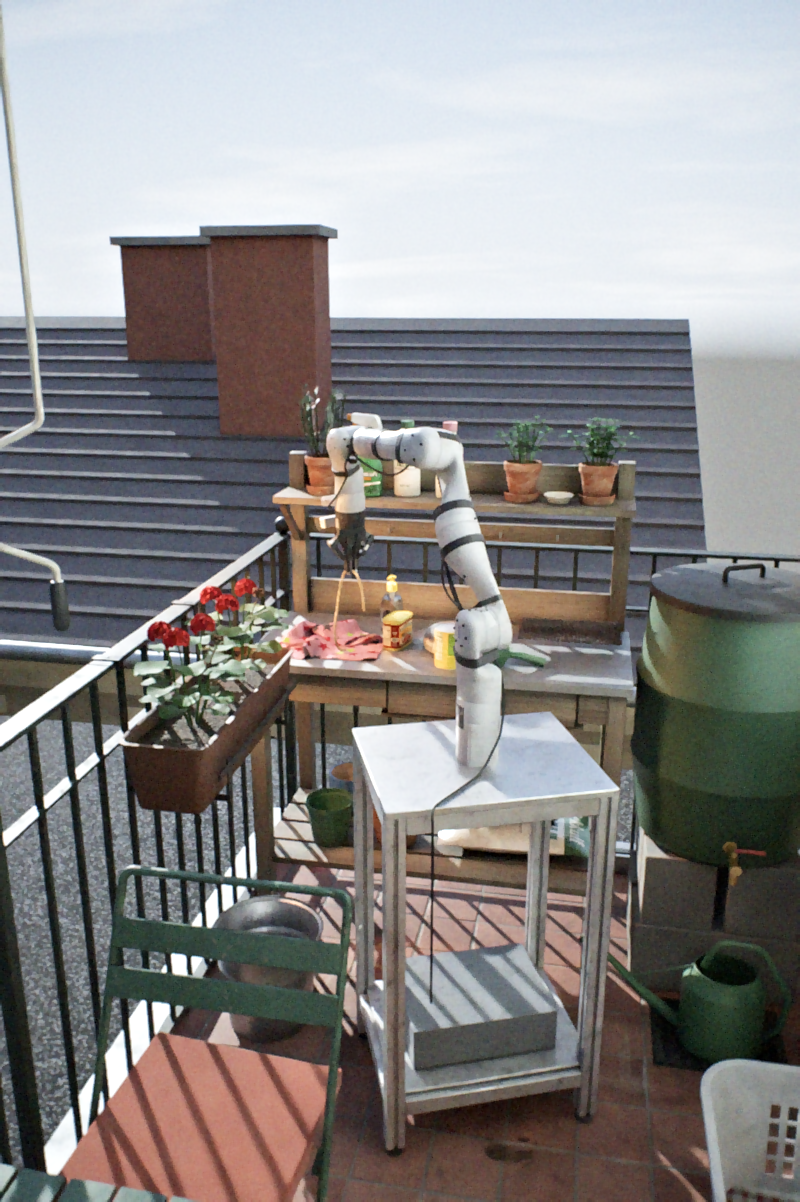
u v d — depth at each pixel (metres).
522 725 2.245
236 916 2.545
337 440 2.326
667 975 2.594
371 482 2.697
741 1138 2.010
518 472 2.606
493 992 2.230
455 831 2.754
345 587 2.936
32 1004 2.486
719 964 2.454
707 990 2.324
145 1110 1.605
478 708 2.008
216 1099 1.627
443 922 2.898
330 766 3.766
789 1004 2.338
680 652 2.347
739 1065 1.992
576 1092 2.187
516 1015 2.158
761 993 2.325
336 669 2.504
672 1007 2.539
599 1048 2.132
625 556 2.725
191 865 3.105
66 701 1.745
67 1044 1.861
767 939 2.510
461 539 2.023
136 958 2.660
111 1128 1.571
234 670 1.940
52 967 2.624
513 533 2.793
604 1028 2.476
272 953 1.611
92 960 1.934
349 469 2.360
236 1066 1.697
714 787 2.355
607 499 2.592
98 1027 1.980
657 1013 2.518
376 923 2.895
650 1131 2.169
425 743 2.153
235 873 2.732
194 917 2.837
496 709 2.027
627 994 2.597
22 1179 1.210
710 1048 2.343
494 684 2.003
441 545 2.054
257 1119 1.588
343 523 2.416
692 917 2.531
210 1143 1.543
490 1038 2.155
